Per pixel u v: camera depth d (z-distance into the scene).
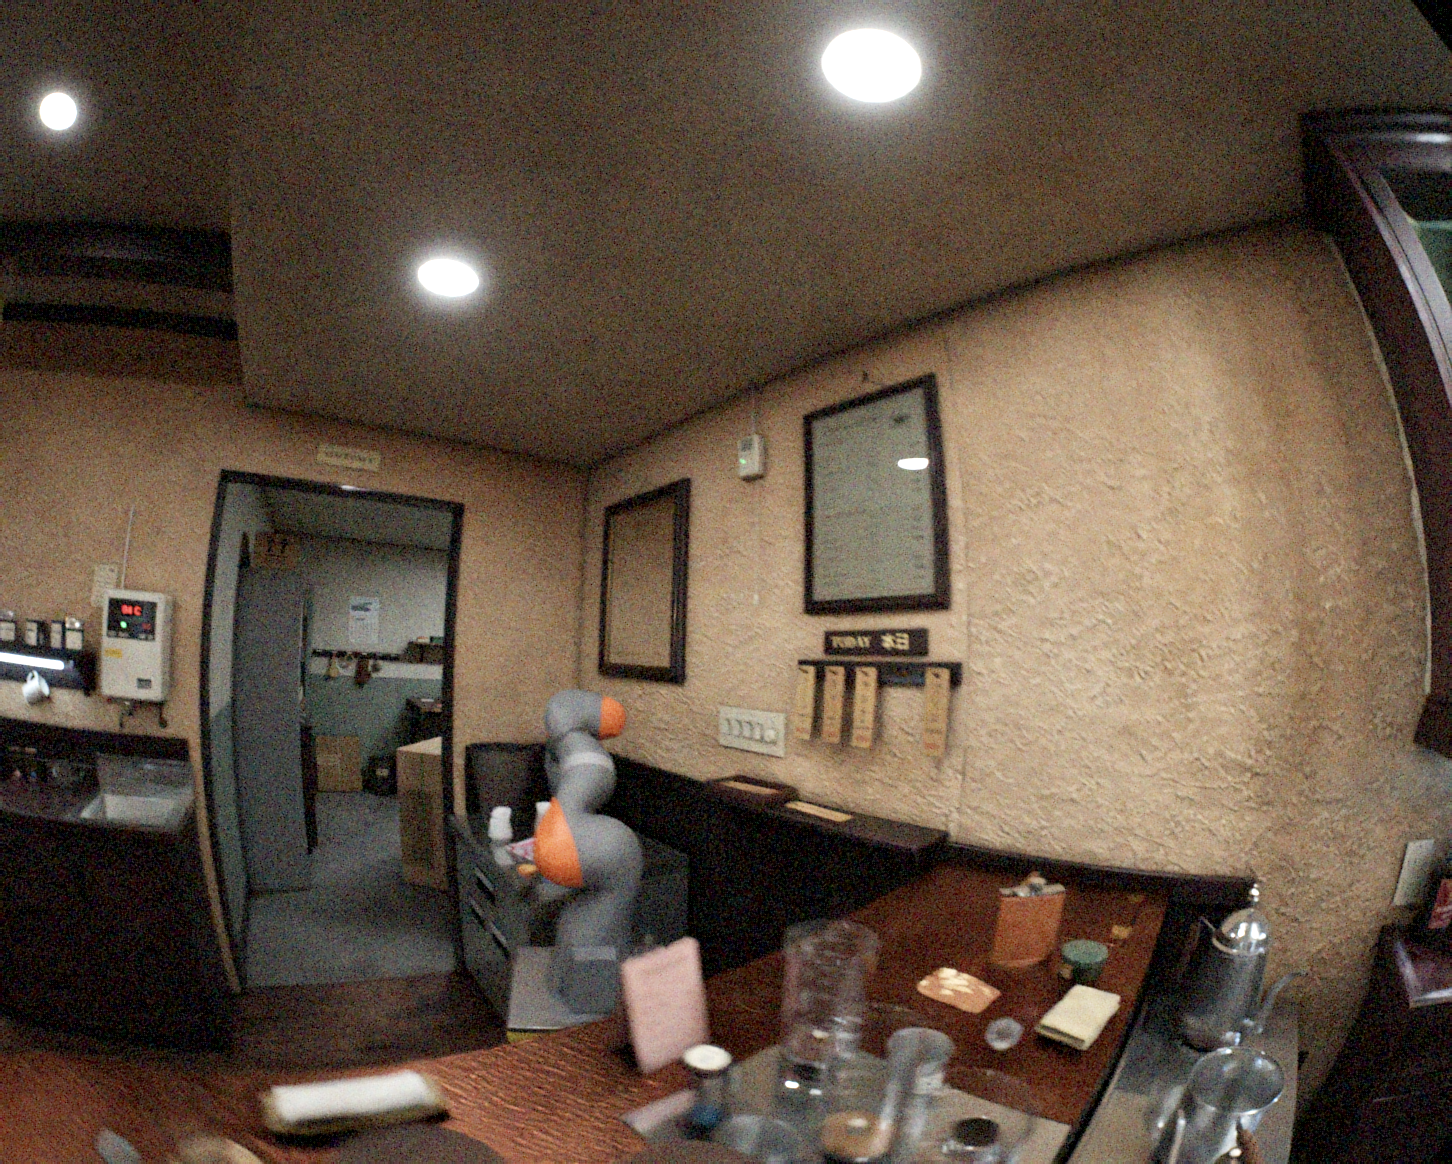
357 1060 1.227
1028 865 0.935
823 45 0.529
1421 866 0.275
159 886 0.987
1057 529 0.995
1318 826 0.500
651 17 0.495
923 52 0.509
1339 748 0.496
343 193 0.763
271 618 2.476
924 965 0.643
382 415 1.859
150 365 1.316
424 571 5.243
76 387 1.095
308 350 1.326
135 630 1.210
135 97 0.432
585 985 1.015
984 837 1.043
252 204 0.707
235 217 0.723
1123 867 0.791
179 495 1.436
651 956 0.493
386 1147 0.176
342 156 0.668
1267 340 0.616
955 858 1.059
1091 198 0.714
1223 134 0.424
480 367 1.563
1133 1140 0.336
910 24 0.465
